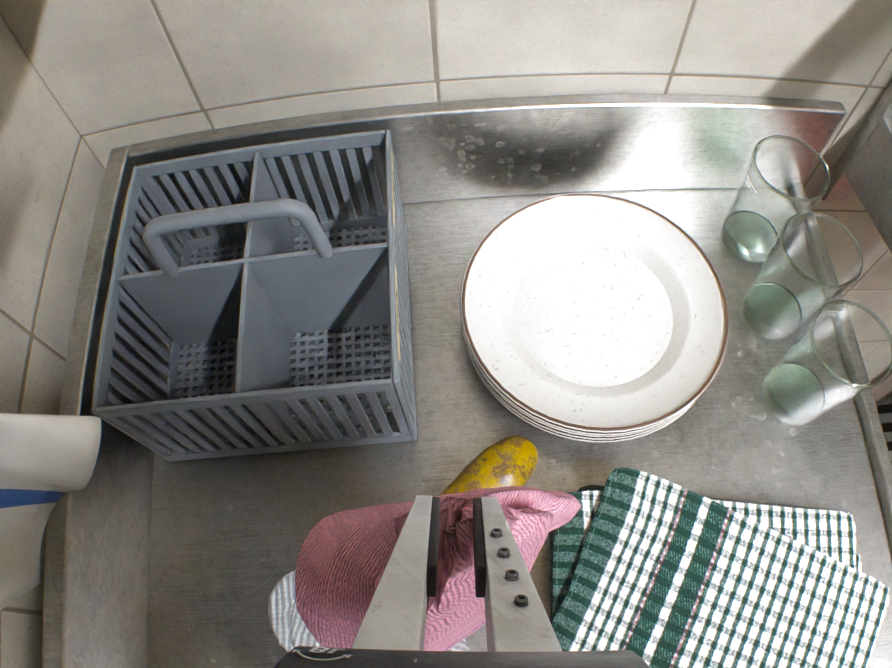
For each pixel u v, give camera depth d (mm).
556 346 534
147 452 520
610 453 536
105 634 418
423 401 549
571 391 512
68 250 465
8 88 366
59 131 441
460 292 583
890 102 502
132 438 495
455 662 54
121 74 427
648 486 484
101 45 396
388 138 475
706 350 519
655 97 513
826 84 505
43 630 368
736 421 546
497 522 147
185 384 538
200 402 406
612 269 558
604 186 614
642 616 454
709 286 537
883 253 793
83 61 405
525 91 508
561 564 472
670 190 625
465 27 440
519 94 511
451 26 438
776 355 567
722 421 546
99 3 361
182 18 392
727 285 590
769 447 539
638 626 451
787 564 469
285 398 415
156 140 497
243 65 445
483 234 604
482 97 511
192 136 497
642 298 550
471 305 527
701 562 467
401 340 459
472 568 158
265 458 531
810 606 459
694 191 626
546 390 509
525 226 555
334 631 195
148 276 440
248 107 488
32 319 415
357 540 186
